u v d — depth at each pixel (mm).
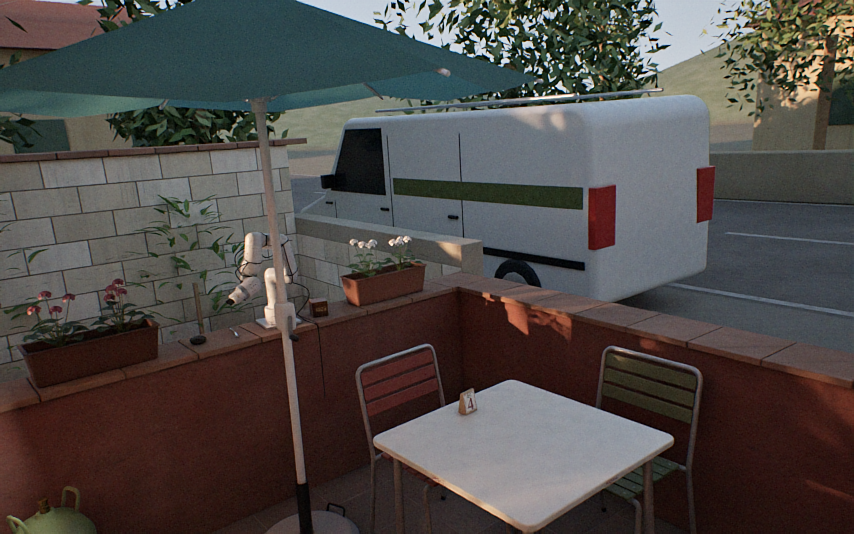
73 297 2912
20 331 5002
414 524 3295
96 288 5251
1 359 4963
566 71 7591
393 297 3874
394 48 1910
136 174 5294
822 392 2555
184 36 2063
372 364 3076
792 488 2720
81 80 1742
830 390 2532
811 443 2626
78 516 2730
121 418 2997
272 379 3414
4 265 4880
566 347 3491
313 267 6065
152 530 3168
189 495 3247
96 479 2980
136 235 5362
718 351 2812
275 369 3415
